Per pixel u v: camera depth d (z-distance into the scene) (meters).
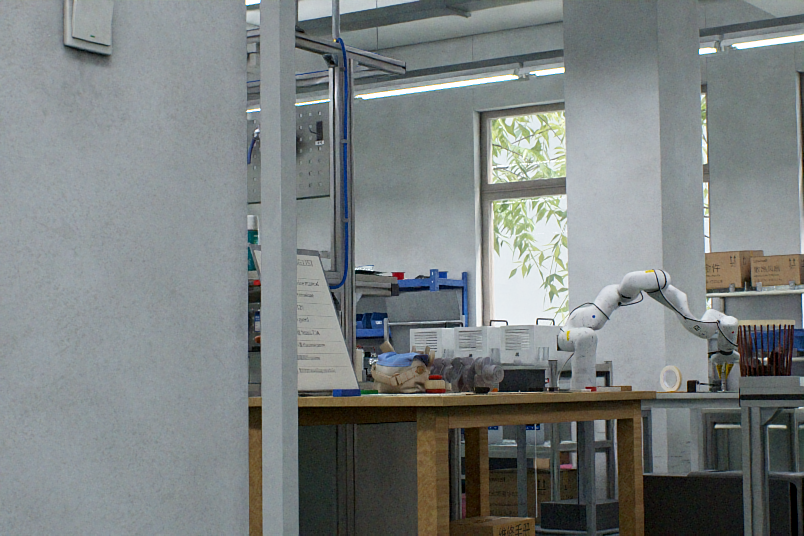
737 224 10.253
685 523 5.234
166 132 2.310
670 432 7.332
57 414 2.104
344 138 4.984
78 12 2.153
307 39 4.878
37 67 2.106
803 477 5.010
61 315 2.119
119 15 2.241
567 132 7.680
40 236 2.095
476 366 4.888
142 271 2.253
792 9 9.712
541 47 11.142
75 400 2.132
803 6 9.637
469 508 5.328
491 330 6.964
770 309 10.097
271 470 2.378
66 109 2.146
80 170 2.162
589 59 7.635
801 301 9.986
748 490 3.210
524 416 4.433
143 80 2.275
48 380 2.093
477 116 11.474
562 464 10.526
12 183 2.059
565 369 6.786
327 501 5.123
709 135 10.396
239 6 2.465
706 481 5.194
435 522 4.035
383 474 5.228
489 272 11.393
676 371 6.858
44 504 2.076
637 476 5.011
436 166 11.581
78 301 2.146
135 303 2.238
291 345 2.400
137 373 2.234
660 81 7.442
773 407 3.193
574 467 7.559
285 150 2.413
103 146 2.201
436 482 4.041
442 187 11.541
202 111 2.379
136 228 2.248
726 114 10.338
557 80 11.056
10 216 2.053
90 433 2.152
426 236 11.596
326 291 4.639
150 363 2.257
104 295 2.188
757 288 9.531
